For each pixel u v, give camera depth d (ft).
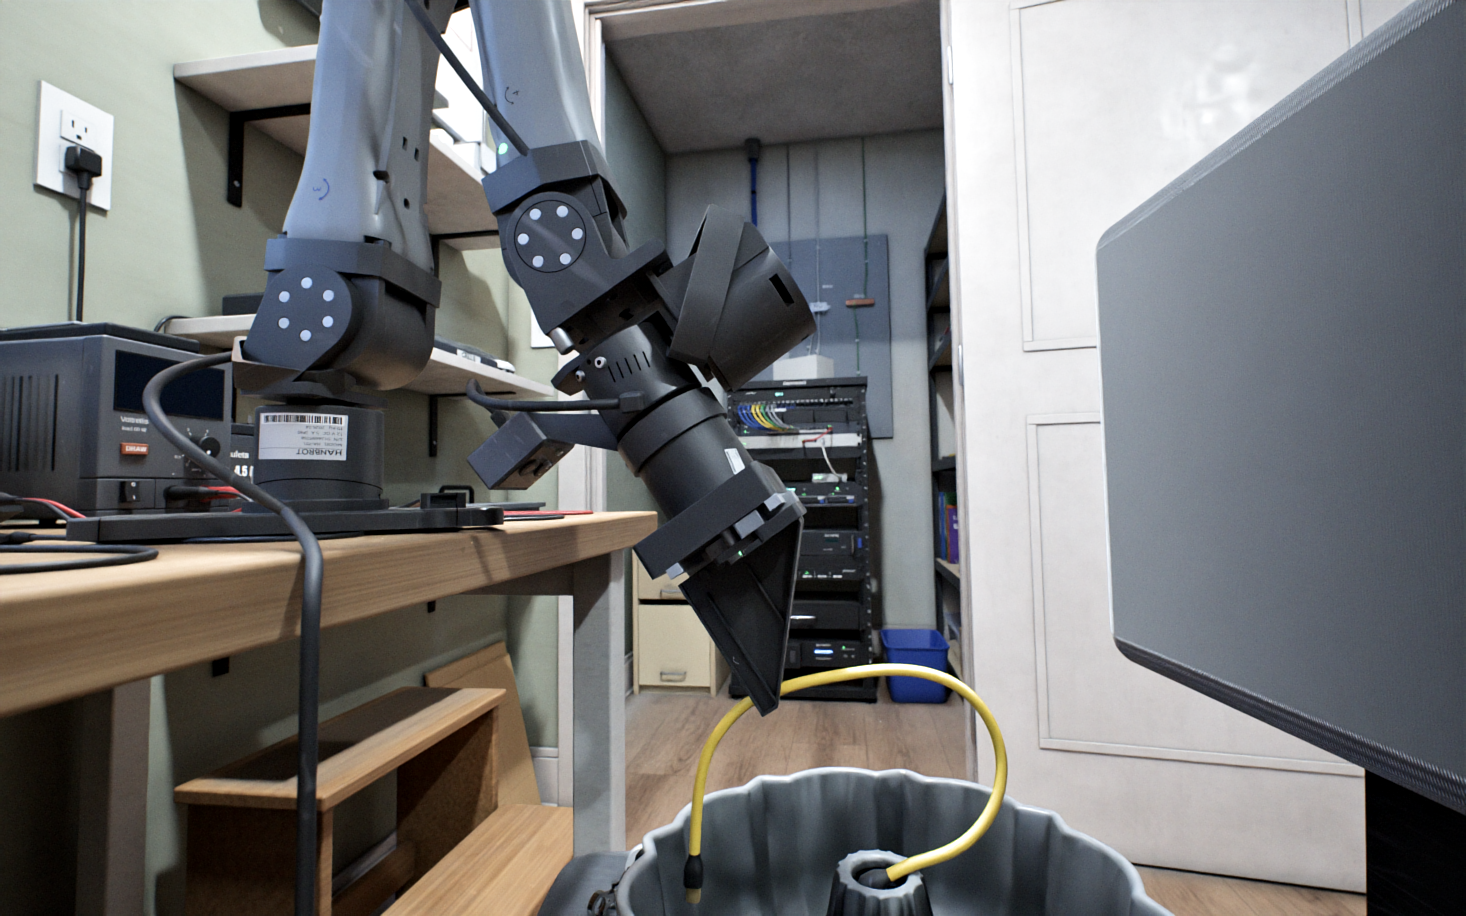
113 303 2.563
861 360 10.018
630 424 1.116
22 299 2.280
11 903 2.210
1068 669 4.501
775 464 10.190
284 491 1.103
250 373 1.071
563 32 1.163
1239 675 1.236
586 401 1.053
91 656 0.565
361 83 1.150
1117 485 1.642
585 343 1.259
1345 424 1.004
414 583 0.986
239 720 3.046
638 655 8.213
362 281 1.124
